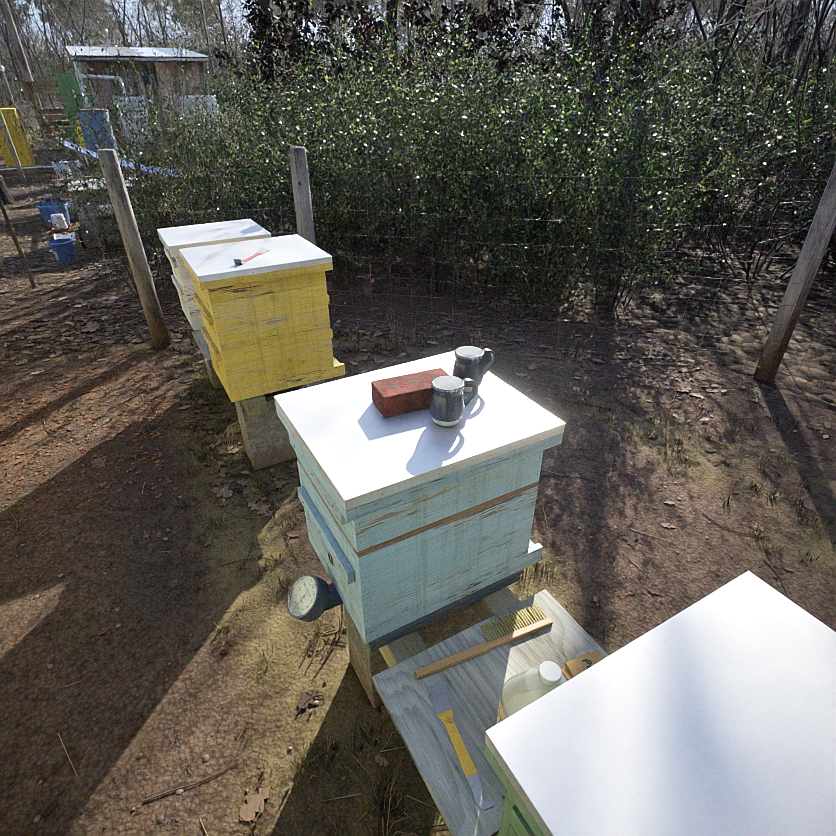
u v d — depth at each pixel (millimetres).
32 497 2612
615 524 2422
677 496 2584
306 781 1538
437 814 1466
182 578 2177
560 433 1260
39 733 1657
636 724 707
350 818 1459
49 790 1523
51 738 1644
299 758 1583
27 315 4709
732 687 749
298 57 8159
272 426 2702
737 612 855
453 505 1236
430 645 1698
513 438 1197
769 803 629
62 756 1600
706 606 866
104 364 3860
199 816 1465
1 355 4007
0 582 2164
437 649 1339
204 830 1437
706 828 608
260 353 2385
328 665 1846
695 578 2156
